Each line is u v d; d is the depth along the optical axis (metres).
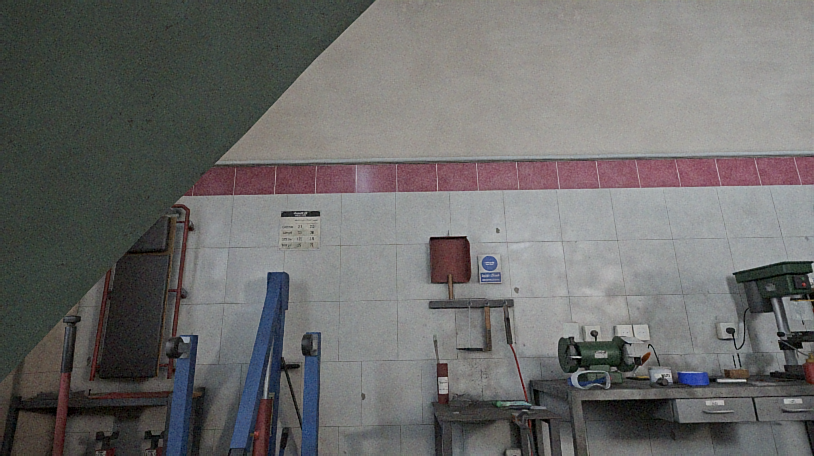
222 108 0.565
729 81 2.913
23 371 2.125
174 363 2.348
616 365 2.090
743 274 2.414
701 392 1.807
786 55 2.968
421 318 2.483
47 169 0.428
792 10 3.066
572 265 2.567
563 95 2.882
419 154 2.766
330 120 2.828
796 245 2.602
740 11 3.063
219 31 0.491
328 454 2.295
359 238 2.607
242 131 0.623
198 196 2.675
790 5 3.078
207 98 0.535
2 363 0.520
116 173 0.495
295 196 2.677
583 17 3.046
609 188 2.697
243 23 0.511
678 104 2.866
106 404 2.029
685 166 2.736
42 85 0.378
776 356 2.433
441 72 2.926
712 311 2.498
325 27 0.624
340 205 2.662
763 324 2.479
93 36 0.387
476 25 3.026
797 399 1.796
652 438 2.320
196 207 2.656
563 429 2.330
